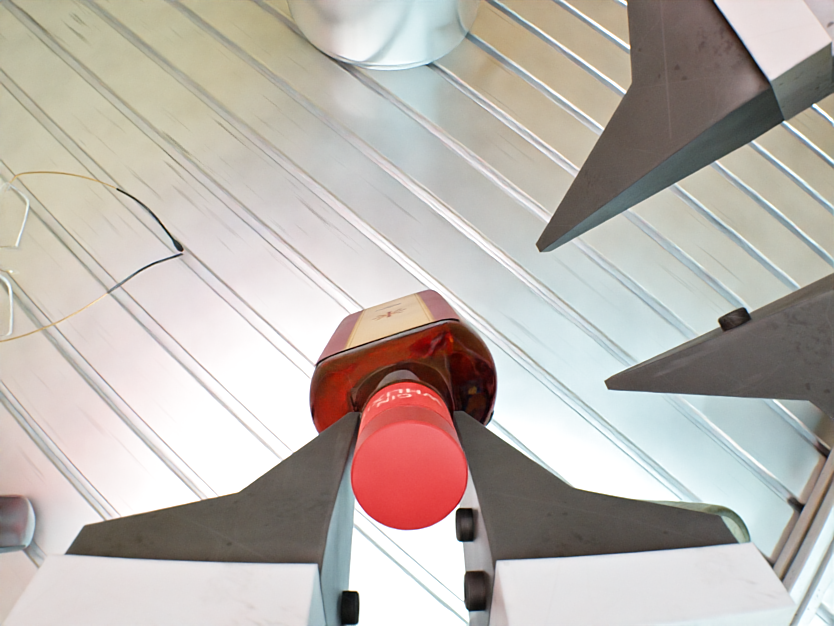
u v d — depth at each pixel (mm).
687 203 478
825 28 80
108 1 469
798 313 86
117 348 373
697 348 102
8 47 442
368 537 355
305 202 425
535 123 474
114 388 364
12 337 365
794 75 82
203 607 59
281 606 60
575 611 60
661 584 63
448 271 420
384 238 424
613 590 63
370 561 349
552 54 503
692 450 397
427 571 352
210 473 355
